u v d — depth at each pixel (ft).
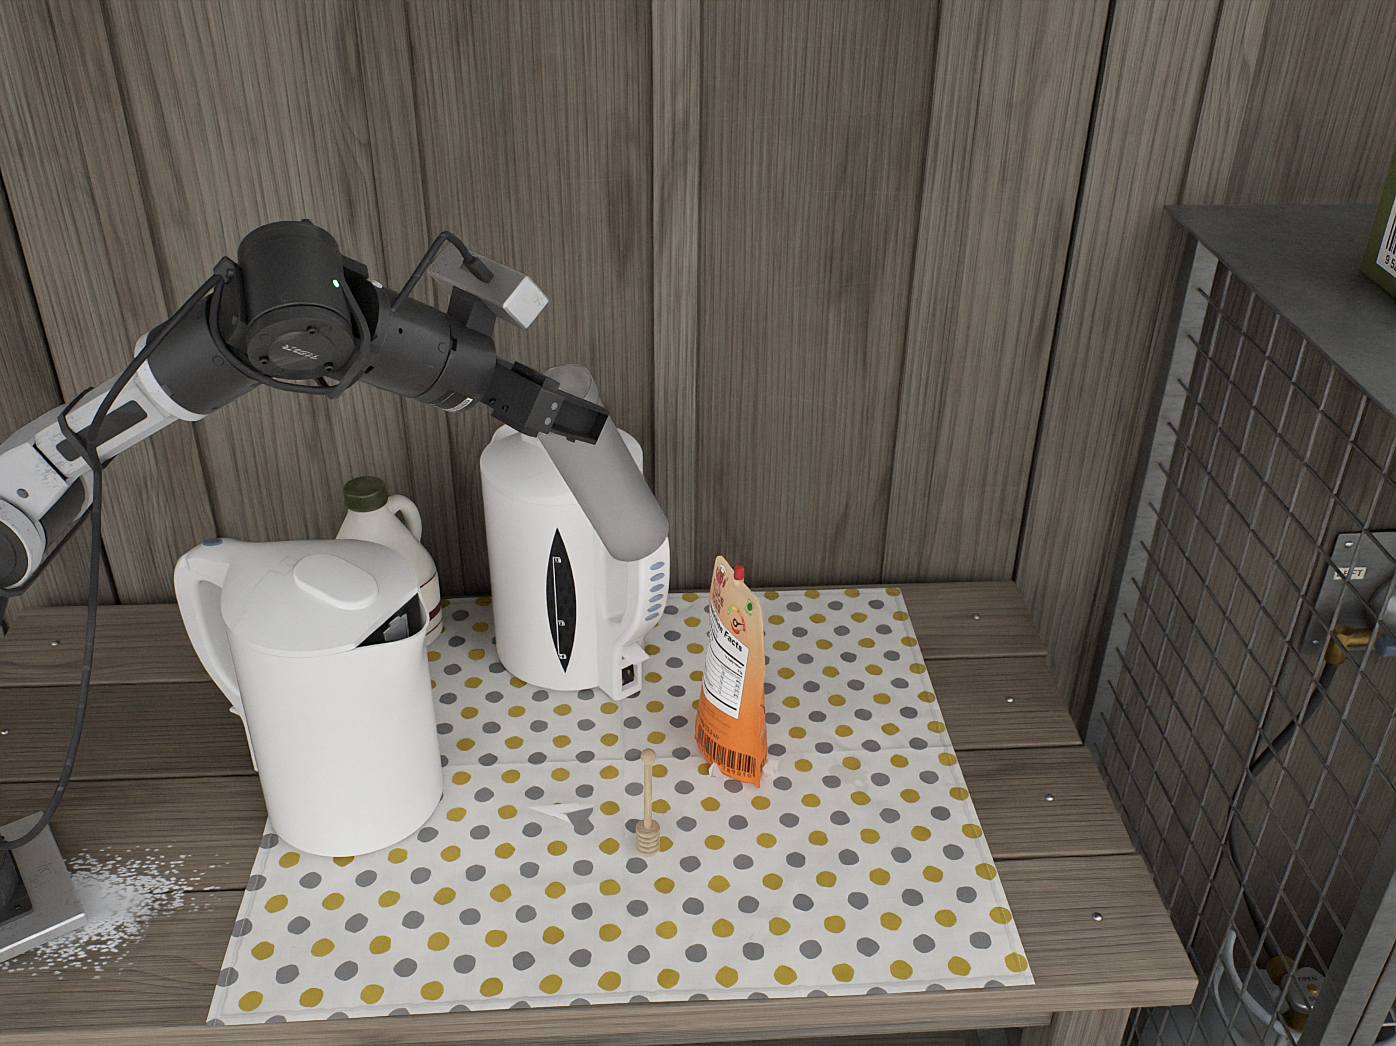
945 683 4.244
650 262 4.105
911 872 3.556
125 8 3.604
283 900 3.446
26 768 3.856
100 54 3.643
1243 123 3.984
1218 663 4.073
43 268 3.987
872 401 4.422
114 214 3.889
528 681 4.188
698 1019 3.216
